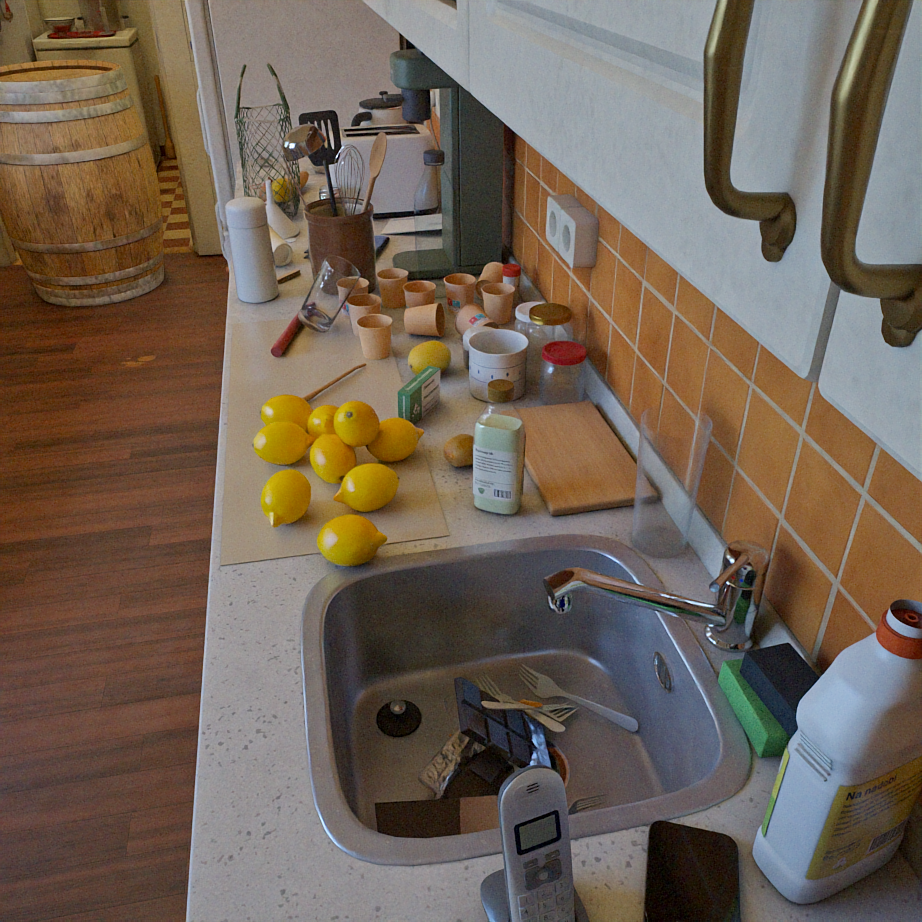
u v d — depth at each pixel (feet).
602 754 3.241
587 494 3.620
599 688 3.504
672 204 1.099
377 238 6.446
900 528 2.252
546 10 1.508
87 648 6.870
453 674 3.570
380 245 6.306
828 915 2.155
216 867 2.280
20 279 13.756
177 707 6.353
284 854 2.309
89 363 11.184
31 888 5.190
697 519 3.406
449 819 2.870
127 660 6.756
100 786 5.788
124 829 5.516
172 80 13.037
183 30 12.695
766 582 2.976
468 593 3.428
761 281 0.909
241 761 2.562
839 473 2.487
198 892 2.223
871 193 0.721
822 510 2.591
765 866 2.213
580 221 4.175
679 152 1.062
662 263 3.515
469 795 3.015
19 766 5.931
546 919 2.008
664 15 1.060
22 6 17.192
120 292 12.848
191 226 14.510
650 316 3.701
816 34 0.769
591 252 4.261
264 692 2.787
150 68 19.466
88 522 8.283
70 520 8.313
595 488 3.657
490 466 3.456
